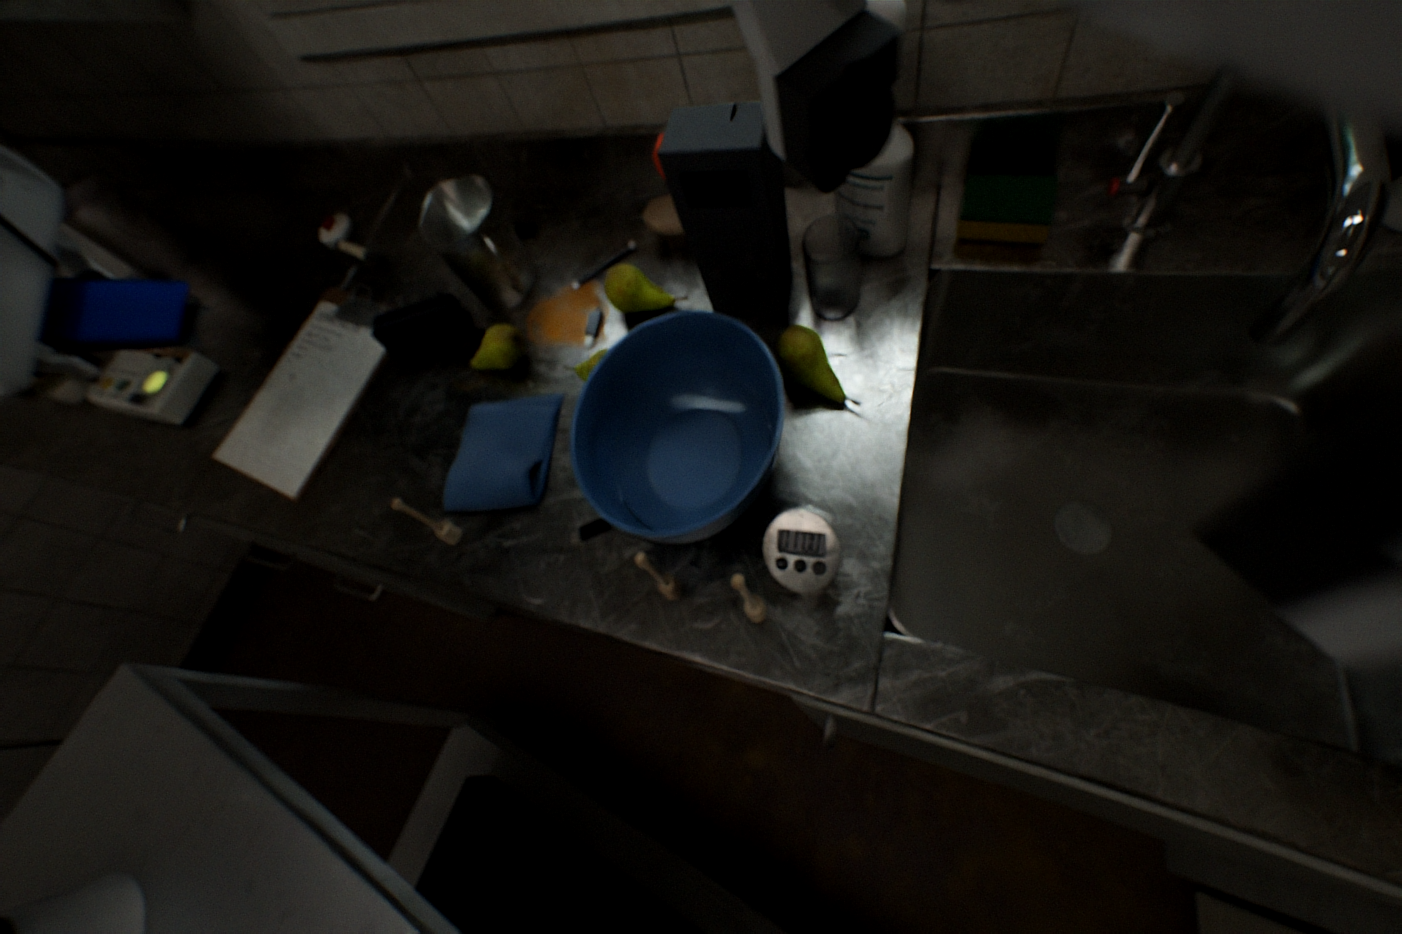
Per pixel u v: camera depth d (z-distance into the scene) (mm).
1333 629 54
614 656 1528
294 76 935
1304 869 620
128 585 1625
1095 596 686
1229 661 631
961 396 830
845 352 682
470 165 956
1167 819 629
